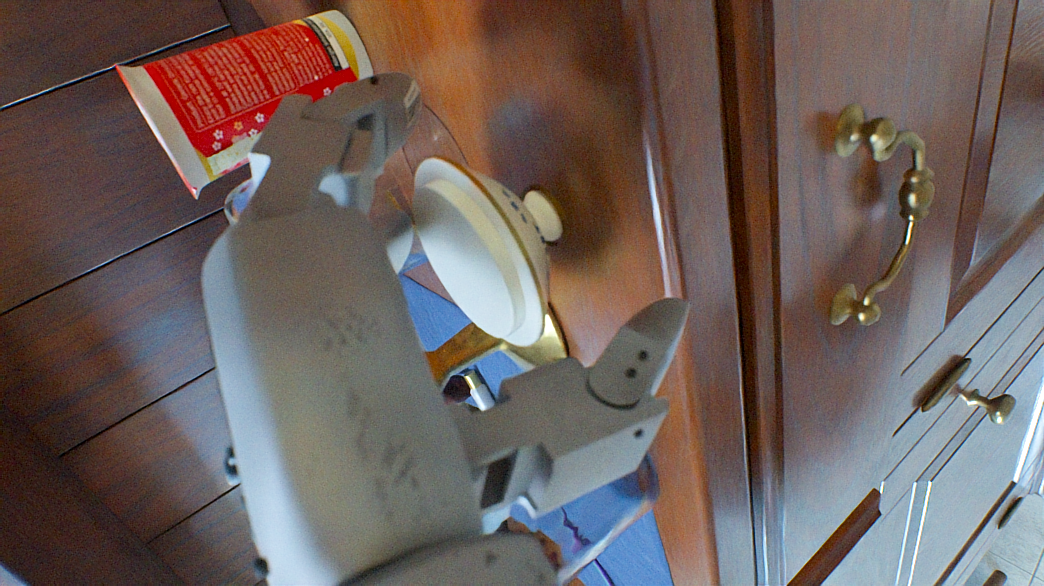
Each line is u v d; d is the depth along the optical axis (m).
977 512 0.814
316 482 0.099
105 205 0.517
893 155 0.293
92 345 0.546
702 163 0.192
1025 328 0.625
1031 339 0.658
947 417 0.560
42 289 0.510
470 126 0.264
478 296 0.229
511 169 0.254
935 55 0.285
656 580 0.375
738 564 0.316
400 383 0.110
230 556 0.700
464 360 0.311
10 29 0.444
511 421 0.135
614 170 0.198
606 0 0.162
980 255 0.465
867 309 0.297
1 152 0.464
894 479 0.526
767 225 0.256
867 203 0.293
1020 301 0.576
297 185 0.139
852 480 0.416
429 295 0.457
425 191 0.216
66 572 0.448
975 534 0.876
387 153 0.192
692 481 0.269
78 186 0.501
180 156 0.274
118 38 0.484
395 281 0.127
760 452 0.333
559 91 0.200
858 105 0.256
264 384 0.102
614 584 0.461
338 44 0.305
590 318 0.266
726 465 0.270
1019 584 1.273
